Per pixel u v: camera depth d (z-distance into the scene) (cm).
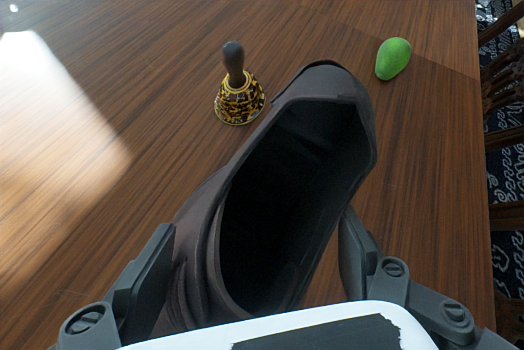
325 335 6.5
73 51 40.3
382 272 9.6
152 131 34.0
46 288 23.5
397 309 7.5
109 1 48.6
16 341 21.3
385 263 10.2
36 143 31.1
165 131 34.2
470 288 27.9
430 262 28.9
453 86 46.9
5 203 27.0
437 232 31.0
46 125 32.6
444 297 9.2
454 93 45.8
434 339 8.6
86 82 37.2
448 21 60.1
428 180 34.9
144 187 29.7
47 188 28.4
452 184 35.0
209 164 32.3
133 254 25.8
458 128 41.1
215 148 33.7
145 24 46.1
